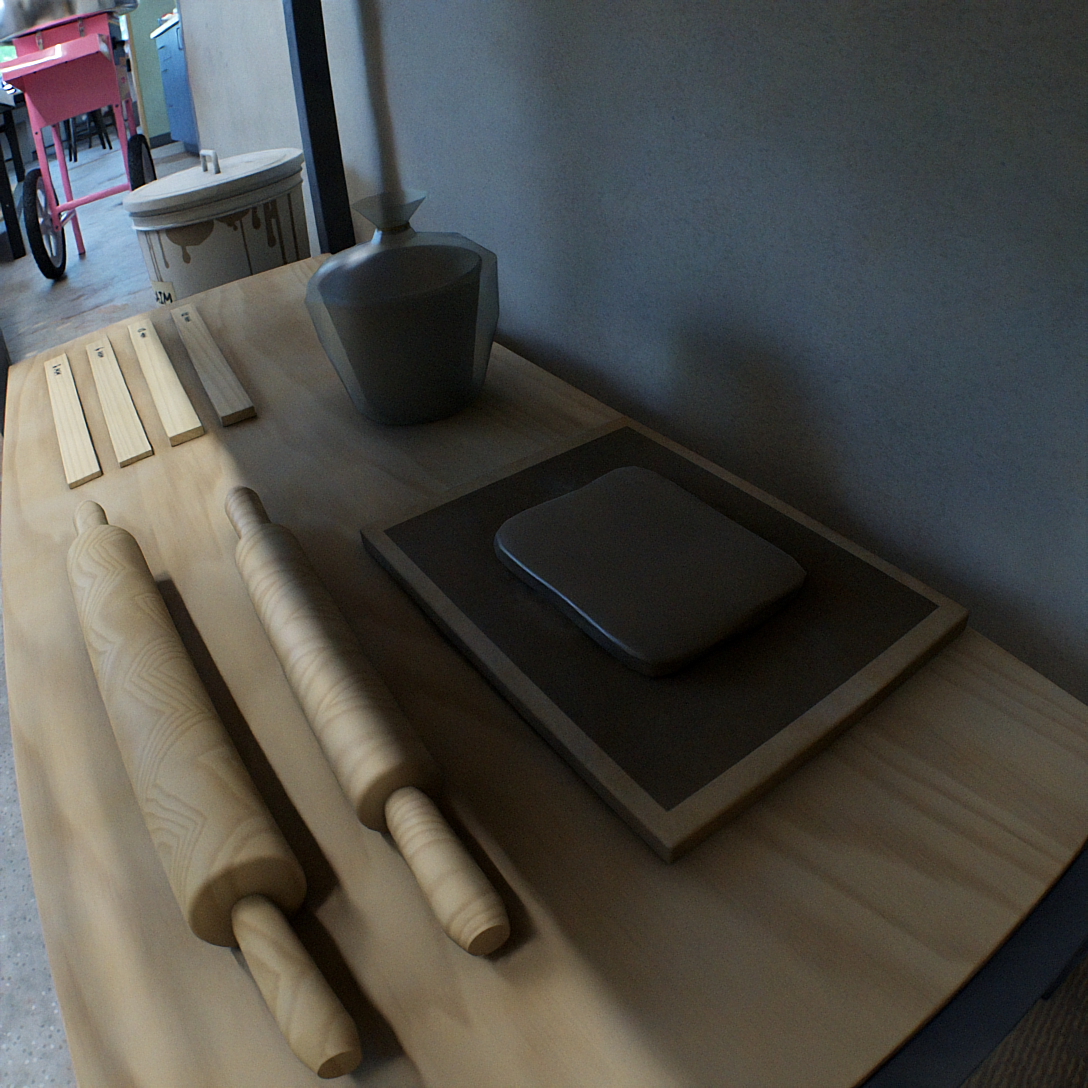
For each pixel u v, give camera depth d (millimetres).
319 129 1053
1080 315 392
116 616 411
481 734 402
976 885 304
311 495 598
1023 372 441
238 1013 283
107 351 908
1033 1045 426
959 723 377
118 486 639
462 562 494
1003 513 491
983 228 425
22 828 635
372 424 682
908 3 393
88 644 416
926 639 408
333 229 1136
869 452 576
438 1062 268
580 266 801
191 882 282
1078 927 292
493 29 756
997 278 431
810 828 341
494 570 485
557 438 636
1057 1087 400
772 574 442
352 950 309
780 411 642
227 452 667
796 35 474
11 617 504
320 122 1049
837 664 401
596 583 447
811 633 420
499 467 607
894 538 585
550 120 744
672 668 402
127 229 2837
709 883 325
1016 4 337
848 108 469
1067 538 452
